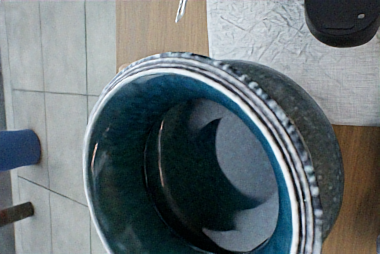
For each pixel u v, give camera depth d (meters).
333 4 0.229
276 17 0.311
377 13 0.208
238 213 0.351
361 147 0.279
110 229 0.287
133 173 0.313
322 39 0.232
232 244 0.345
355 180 0.286
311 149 0.226
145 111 0.271
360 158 0.281
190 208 0.383
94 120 0.262
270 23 0.315
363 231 0.288
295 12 0.299
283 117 0.163
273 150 0.168
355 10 0.218
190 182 0.386
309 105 0.237
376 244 0.262
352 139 0.283
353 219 0.292
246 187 0.341
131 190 0.310
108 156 0.288
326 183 0.227
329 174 0.227
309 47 0.295
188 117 0.370
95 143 0.277
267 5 0.315
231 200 0.356
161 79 0.216
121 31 0.455
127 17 0.444
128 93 0.242
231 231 0.352
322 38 0.231
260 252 0.225
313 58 0.294
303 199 0.161
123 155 0.298
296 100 0.236
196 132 0.373
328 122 0.240
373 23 0.209
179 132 0.381
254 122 0.173
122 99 0.249
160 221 0.317
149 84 0.228
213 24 0.357
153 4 0.410
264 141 0.177
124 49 0.456
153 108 0.271
